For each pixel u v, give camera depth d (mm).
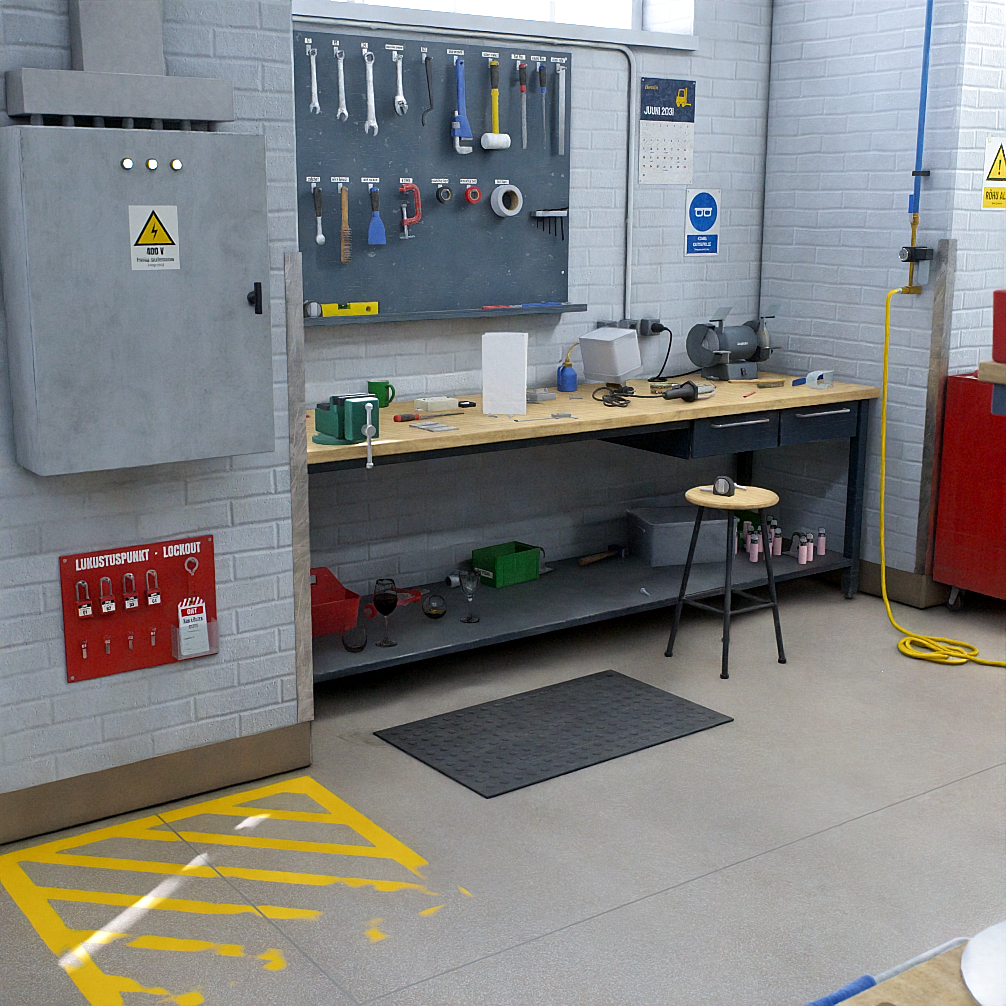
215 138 3321
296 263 3743
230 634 3832
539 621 4888
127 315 3274
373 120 4847
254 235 3424
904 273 5521
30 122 3277
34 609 3496
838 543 5978
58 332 3186
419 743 4230
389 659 4488
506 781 3952
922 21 5309
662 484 6053
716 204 5934
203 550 3730
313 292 4879
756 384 5699
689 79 5727
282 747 3996
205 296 3378
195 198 3319
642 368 5476
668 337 5918
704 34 5730
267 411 3532
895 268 5554
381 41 4857
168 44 3435
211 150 3320
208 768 3867
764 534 4916
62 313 3184
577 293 5588
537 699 4607
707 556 5681
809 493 6080
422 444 4375
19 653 3494
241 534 3796
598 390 5141
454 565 5476
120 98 3261
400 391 5184
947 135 5280
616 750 4183
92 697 3629
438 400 4950
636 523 5748
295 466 3853
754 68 5926
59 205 3136
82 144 3141
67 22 3285
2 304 3315
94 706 3637
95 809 3691
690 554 4977
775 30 5915
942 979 1344
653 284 5815
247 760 3936
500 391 4854
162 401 3363
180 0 3433
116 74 3246
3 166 3187
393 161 4971
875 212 5601
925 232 5416
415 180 5037
